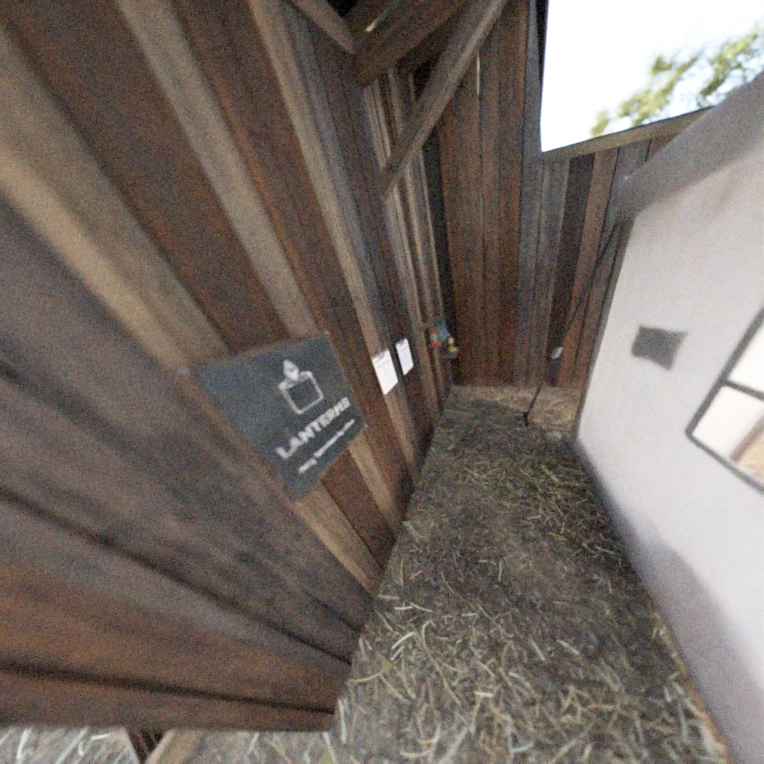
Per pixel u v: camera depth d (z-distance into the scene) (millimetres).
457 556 1225
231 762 754
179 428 424
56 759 825
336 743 753
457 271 2569
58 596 302
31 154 290
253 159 560
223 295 502
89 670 323
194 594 431
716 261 631
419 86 1889
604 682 771
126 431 362
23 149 285
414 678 853
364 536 1029
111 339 350
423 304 2008
